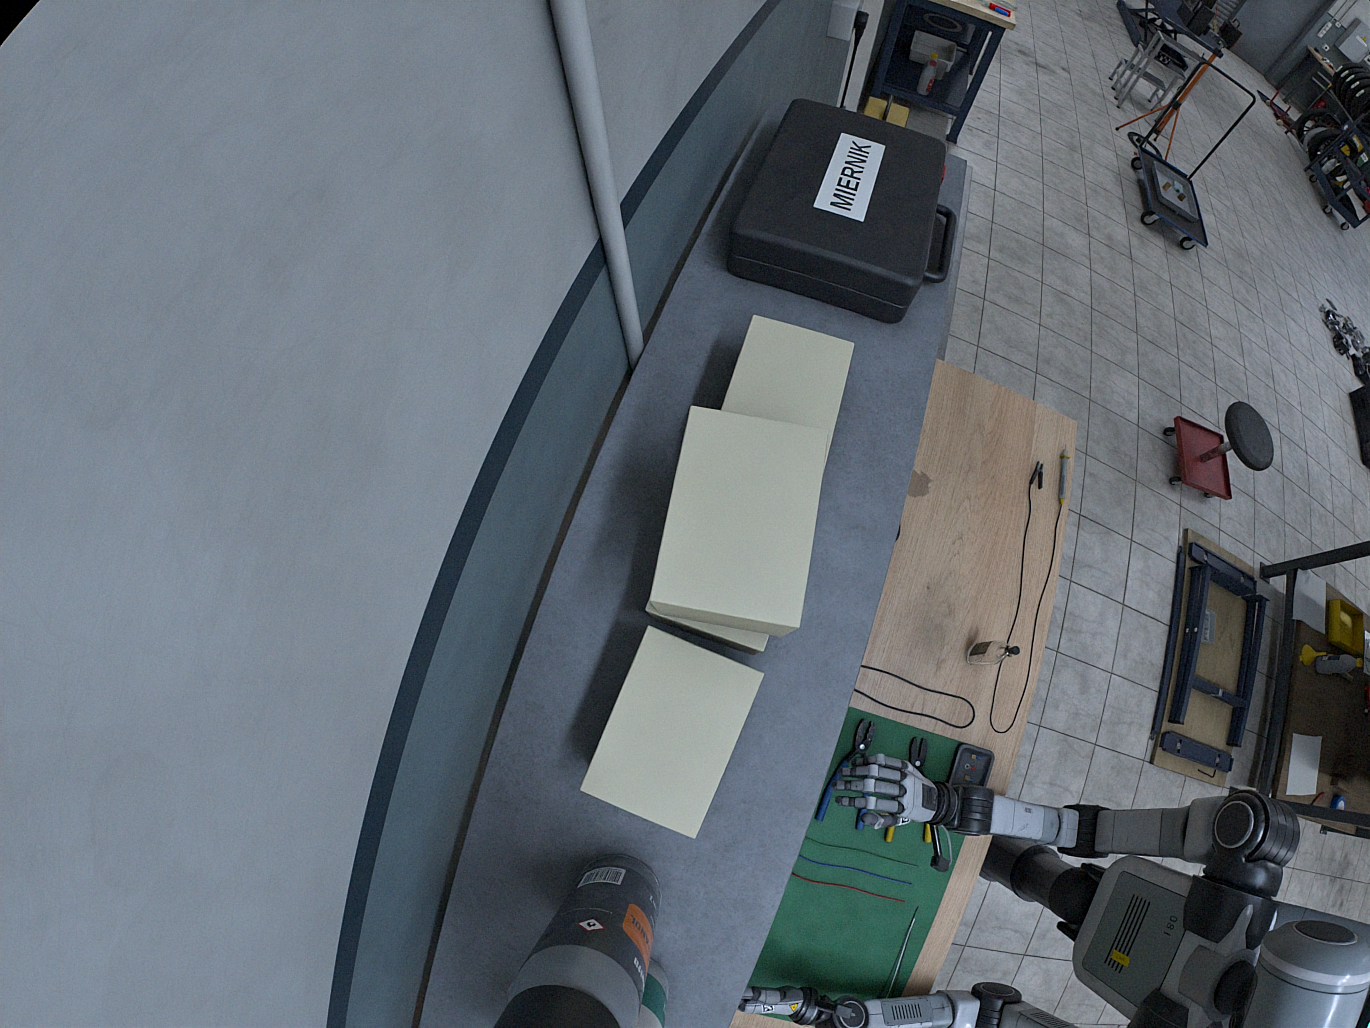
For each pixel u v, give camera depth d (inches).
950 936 32.24
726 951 14.05
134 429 3.34
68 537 2.92
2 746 2.39
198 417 4.05
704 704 12.65
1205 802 20.59
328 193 4.33
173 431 3.80
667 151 12.77
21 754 2.61
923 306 16.70
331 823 8.61
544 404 12.59
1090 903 27.44
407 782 11.49
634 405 16.13
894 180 14.86
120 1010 3.55
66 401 2.52
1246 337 79.04
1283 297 81.76
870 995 31.62
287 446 5.50
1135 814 25.55
